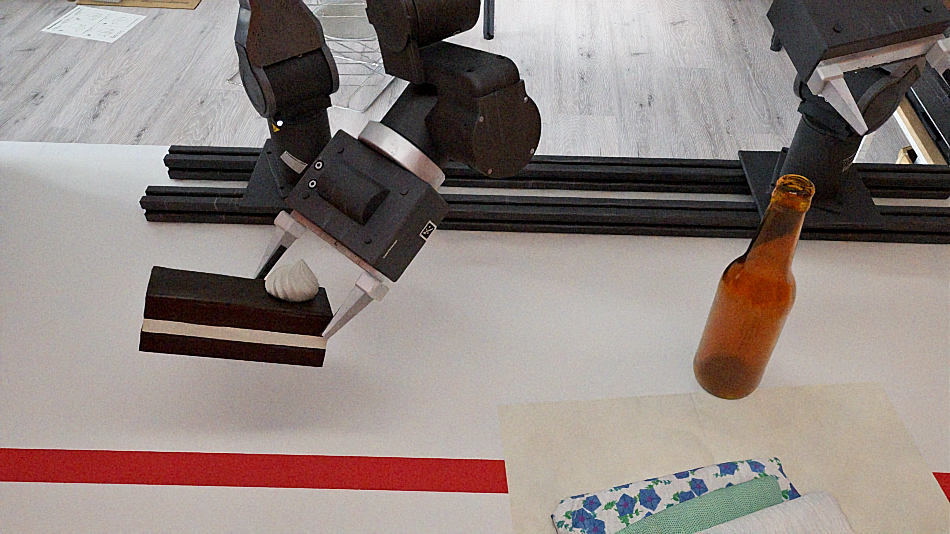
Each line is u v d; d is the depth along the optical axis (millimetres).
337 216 513
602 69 2511
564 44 2632
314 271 781
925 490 605
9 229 826
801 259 797
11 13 2777
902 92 717
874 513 591
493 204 821
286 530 579
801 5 515
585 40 2653
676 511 564
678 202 817
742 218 799
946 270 786
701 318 737
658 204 814
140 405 661
